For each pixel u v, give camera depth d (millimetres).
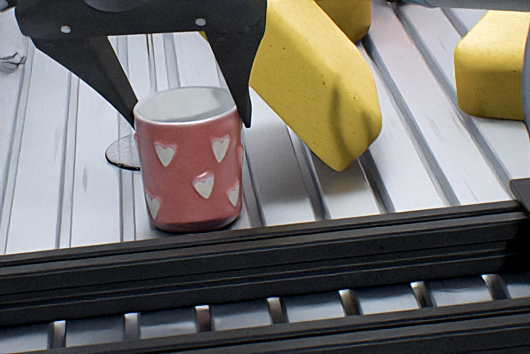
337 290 920
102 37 965
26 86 1373
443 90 1266
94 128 1219
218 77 1308
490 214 931
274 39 1043
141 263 908
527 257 919
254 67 1050
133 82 1316
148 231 1026
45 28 915
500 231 914
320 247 911
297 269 920
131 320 938
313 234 920
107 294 914
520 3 855
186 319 905
